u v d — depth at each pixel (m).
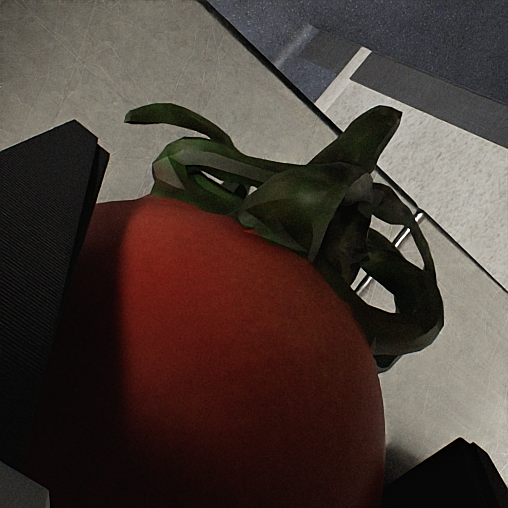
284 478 0.084
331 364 0.094
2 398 0.052
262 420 0.084
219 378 0.084
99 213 0.100
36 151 0.077
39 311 0.061
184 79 0.338
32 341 0.058
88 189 0.082
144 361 0.082
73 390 0.079
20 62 0.297
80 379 0.080
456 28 1.771
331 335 0.096
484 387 0.544
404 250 0.453
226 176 0.116
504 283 1.141
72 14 0.302
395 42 1.681
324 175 0.104
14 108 0.301
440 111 1.327
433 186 1.266
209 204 0.113
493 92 1.910
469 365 0.526
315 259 0.111
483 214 1.207
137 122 0.114
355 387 0.096
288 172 0.104
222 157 0.115
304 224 0.103
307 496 0.085
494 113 1.283
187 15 0.330
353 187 0.109
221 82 0.349
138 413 0.080
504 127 1.263
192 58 0.337
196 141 0.116
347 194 0.110
